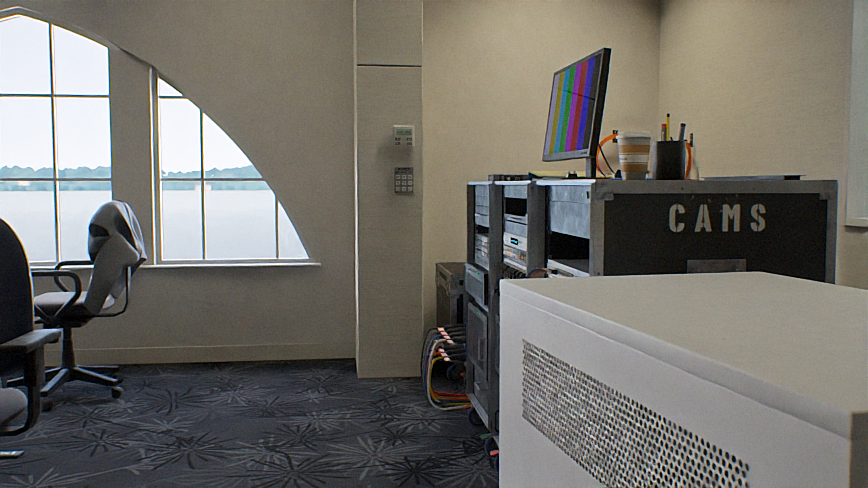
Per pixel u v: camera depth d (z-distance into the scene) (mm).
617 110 5178
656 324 1104
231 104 4872
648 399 1029
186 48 4818
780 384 776
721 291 1440
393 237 4499
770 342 978
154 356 4905
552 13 5082
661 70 5159
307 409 3904
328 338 5043
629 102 5185
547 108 5119
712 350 932
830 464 709
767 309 1234
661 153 1958
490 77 5060
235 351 4964
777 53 3806
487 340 3168
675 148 1946
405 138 4452
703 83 4573
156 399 4086
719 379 872
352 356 5058
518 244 2736
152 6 4777
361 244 4479
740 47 4153
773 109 3845
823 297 1363
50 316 3957
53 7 4774
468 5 5012
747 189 1895
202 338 4945
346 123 4967
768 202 1906
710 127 4492
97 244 3945
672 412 971
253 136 4902
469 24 5021
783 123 3760
